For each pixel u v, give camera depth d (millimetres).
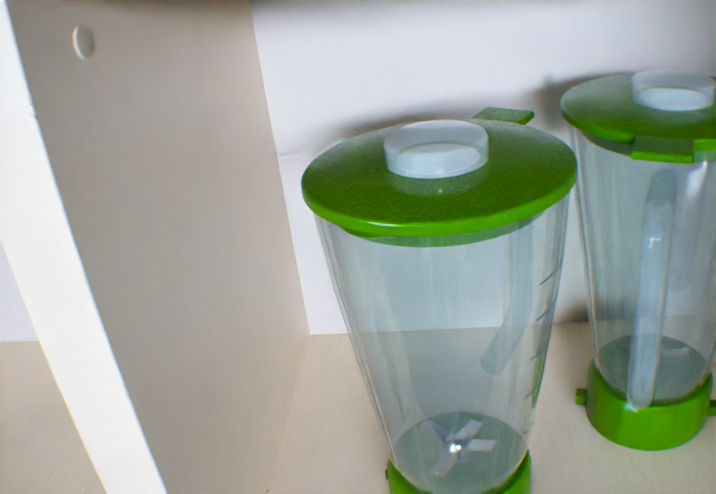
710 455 463
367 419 554
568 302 623
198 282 399
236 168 479
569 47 515
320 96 557
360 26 527
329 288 643
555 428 515
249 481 461
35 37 244
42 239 270
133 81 327
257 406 492
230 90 473
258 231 522
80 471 534
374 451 521
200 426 386
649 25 499
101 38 296
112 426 316
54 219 265
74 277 277
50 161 254
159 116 356
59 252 272
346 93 554
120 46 314
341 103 558
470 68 533
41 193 260
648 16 495
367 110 559
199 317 397
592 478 465
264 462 498
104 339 291
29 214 265
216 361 419
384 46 532
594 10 499
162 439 336
